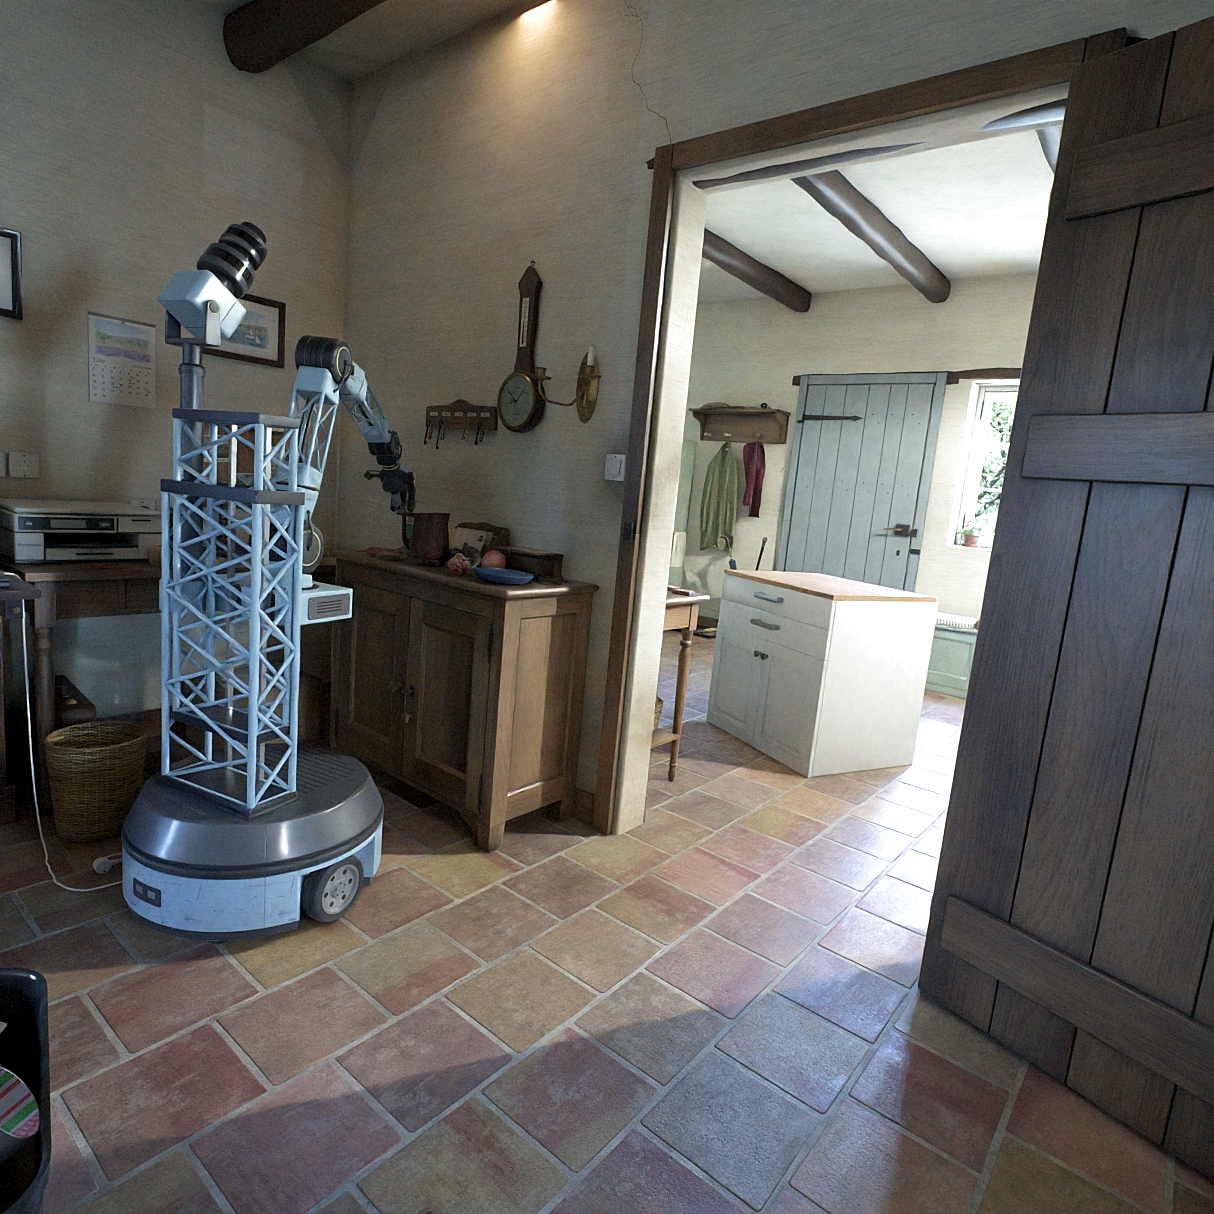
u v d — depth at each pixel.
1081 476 1.470
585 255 2.403
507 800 2.293
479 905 2.001
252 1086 1.365
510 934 1.887
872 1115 1.425
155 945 1.724
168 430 2.825
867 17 1.805
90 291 2.567
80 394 2.594
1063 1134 1.421
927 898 2.249
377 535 3.225
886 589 3.459
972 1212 1.246
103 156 2.533
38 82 2.373
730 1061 1.530
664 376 2.252
